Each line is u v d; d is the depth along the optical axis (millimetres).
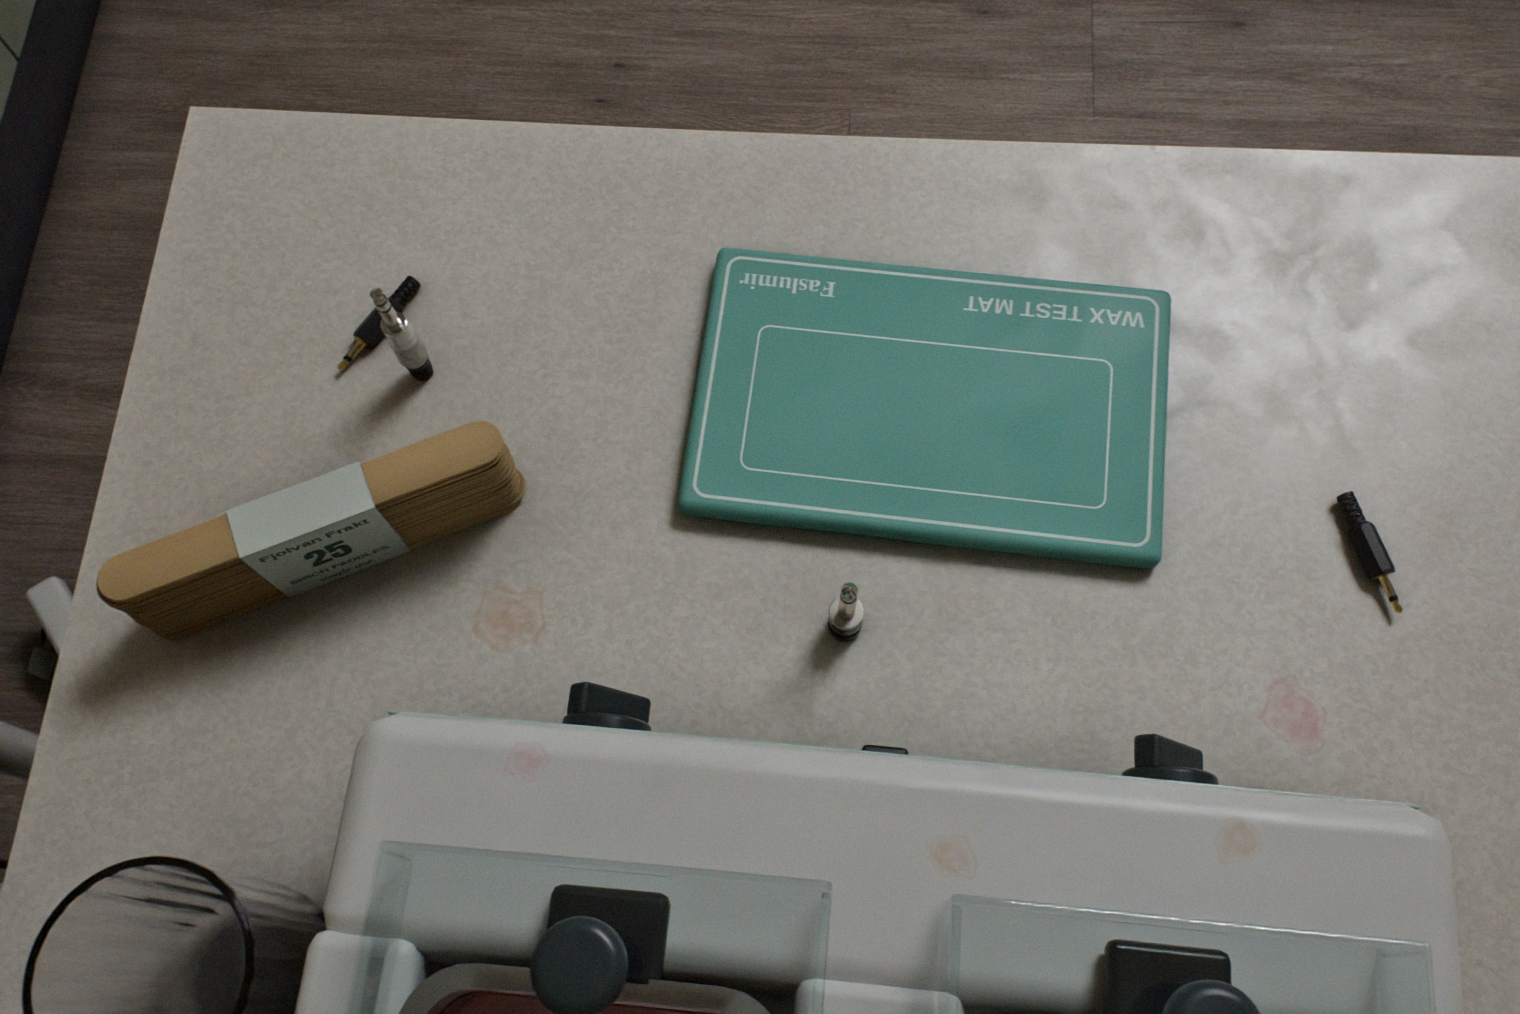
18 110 1542
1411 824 400
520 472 547
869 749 455
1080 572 535
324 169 605
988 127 1621
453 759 409
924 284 566
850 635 520
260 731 519
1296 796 410
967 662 523
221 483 554
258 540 492
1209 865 395
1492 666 519
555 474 553
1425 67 1636
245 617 535
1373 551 525
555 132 609
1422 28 1655
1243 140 1607
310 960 392
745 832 400
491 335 575
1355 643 523
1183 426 555
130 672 528
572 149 606
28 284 1571
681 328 575
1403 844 396
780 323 561
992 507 532
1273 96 1627
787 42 1668
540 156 605
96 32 1690
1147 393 547
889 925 390
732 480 538
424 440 505
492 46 1673
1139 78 1639
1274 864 394
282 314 580
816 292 566
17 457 1498
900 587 534
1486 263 578
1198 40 1656
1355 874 393
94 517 550
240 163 606
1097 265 581
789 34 1671
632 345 573
